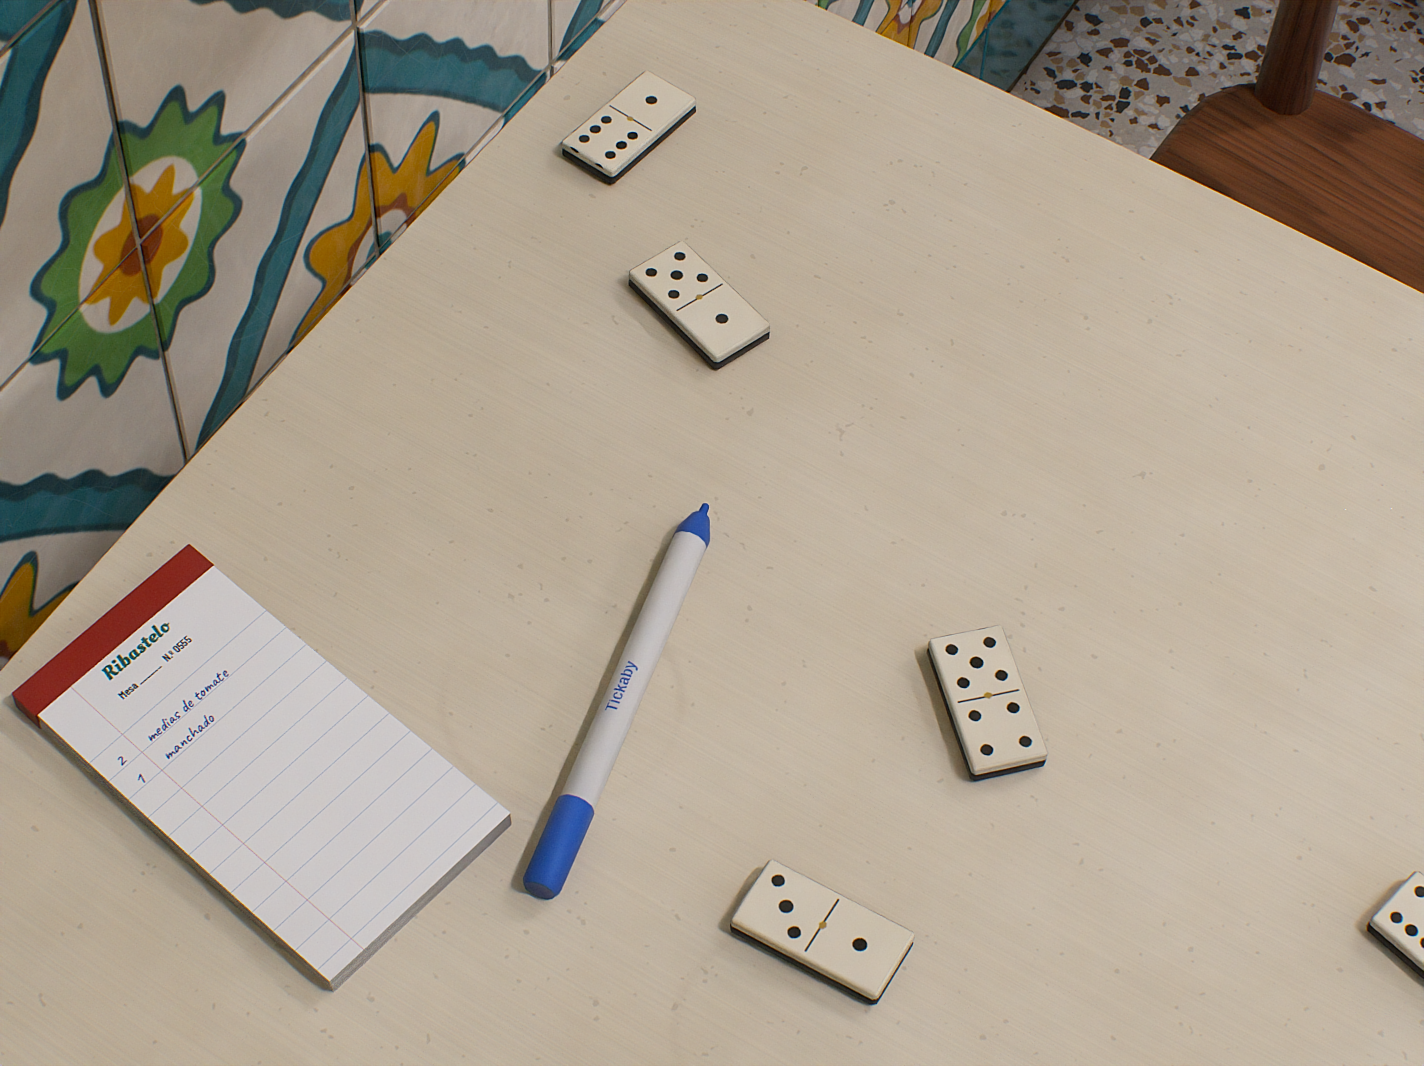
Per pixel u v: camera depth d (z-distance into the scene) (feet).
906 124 2.998
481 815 2.421
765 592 2.608
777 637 2.577
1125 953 2.377
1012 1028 2.330
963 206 2.924
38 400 3.071
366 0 3.343
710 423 2.732
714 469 2.697
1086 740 2.514
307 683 2.501
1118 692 2.547
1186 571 2.635
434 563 2.619
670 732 2.510
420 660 2.551
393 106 3.553
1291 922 2.398
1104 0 6.654
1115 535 2.660
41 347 3.031
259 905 2.357
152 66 2.955
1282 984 2.359
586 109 3.000
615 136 2.938
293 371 2.761
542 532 2.645
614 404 2.744
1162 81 6.481
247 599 2.556
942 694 2.529
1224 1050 2.318
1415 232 4.210
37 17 2.711
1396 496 2.698
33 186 2.848
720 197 2.922
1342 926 2.395
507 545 2.634
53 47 2.754
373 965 2.353
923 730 2.517
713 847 2.436
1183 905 2.408
